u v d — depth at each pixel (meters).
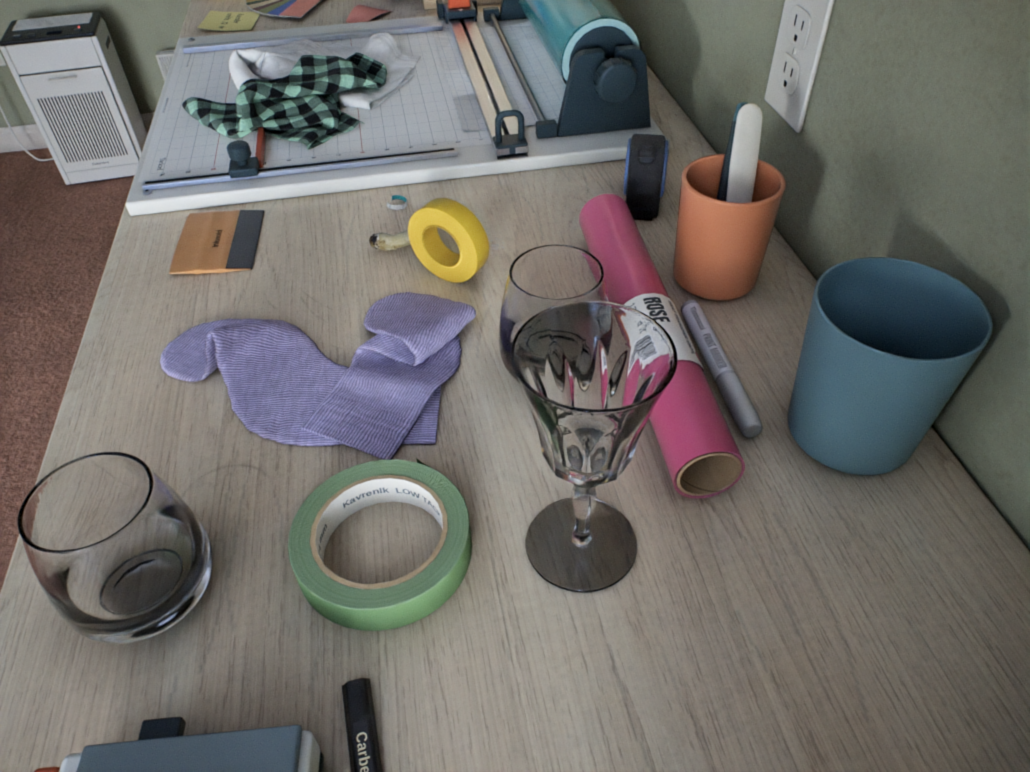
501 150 0.787
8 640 0.437
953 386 0.448
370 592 0.428
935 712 0.400
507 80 0.928
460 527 0.458
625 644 0.429
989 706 0.401
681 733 0.394
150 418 0.559
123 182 2.592
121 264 0.698
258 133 0.816
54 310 2.104
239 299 0.658
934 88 0.493
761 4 0.693
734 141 0.604
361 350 0.598
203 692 0.414
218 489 0.512
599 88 0.763
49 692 0.415
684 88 0.895
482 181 0.792
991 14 0.439
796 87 0.646
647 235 0.717
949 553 0.467
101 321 0.640
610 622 0.439
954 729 0.393
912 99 0.515
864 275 0.498
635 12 1.020
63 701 0.411
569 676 0.417
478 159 0.794
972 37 0.456
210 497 0.507
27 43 2.271
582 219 0.684
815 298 0.462
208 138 0.836
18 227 2.404
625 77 0.760
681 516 0.490
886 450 0.483
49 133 2.445
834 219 0.629
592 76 0.784
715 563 0.465
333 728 0.399
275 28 1.110
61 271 2.233
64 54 2.312
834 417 0.479
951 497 0.497
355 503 0.492
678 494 0.503
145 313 0.646
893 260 0.490
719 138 0.822
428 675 0.418
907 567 0.461
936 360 0.422
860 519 0.486
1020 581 0.453
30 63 2.305
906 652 0.423
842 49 0.584
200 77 0.952
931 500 0.496
